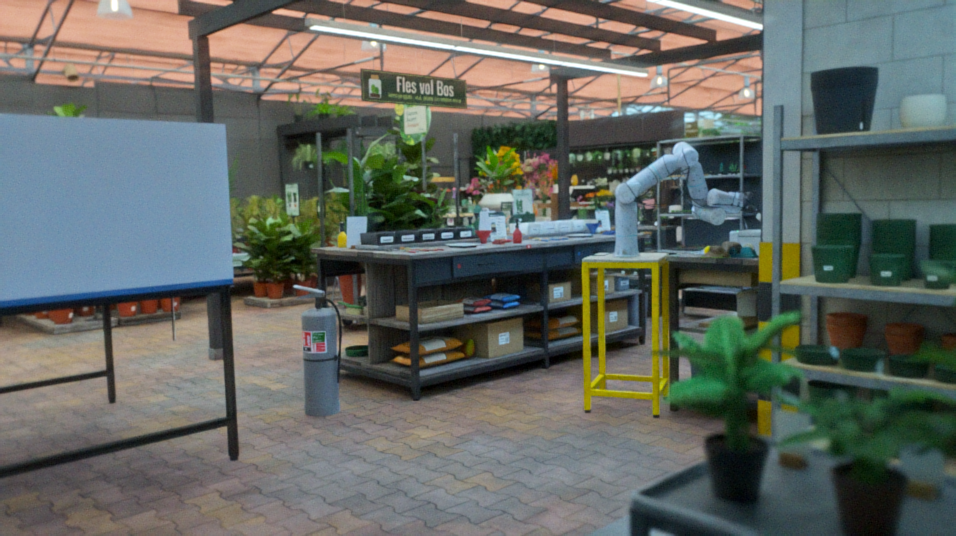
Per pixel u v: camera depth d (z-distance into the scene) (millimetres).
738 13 5560
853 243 3476
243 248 9602
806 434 1260
